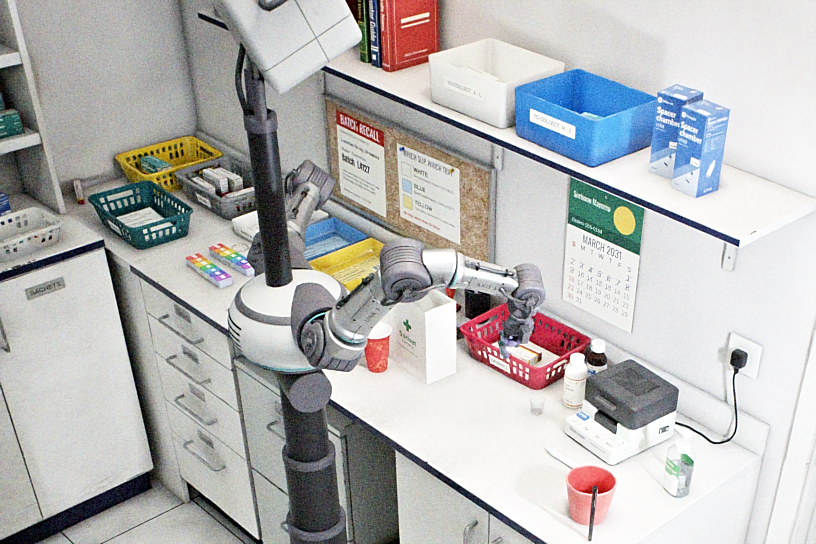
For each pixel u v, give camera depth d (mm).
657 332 2686
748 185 2248
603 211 2627
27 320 3187
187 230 3348
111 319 3380
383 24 2618
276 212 2033
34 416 3352
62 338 3293
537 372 2731
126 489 3802
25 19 3222
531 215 2815
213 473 3527
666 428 2601
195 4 3462
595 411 2605
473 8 2640
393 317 2789
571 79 2450
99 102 3495
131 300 3378
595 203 2634
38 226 3245
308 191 2388
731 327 2516
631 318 2719
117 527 3717
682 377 2694
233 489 3471
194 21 3508
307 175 2398
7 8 2960
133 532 3700
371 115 3069
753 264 2394
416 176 3050
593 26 2414
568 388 2697
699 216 2131
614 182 2238
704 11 2205
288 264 2112
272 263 2095
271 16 1766
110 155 3605
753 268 2399
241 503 3475
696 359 2635
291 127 3390
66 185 3548
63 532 3689
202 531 3715
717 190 2224
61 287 3211
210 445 3442
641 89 2398
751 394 2562
